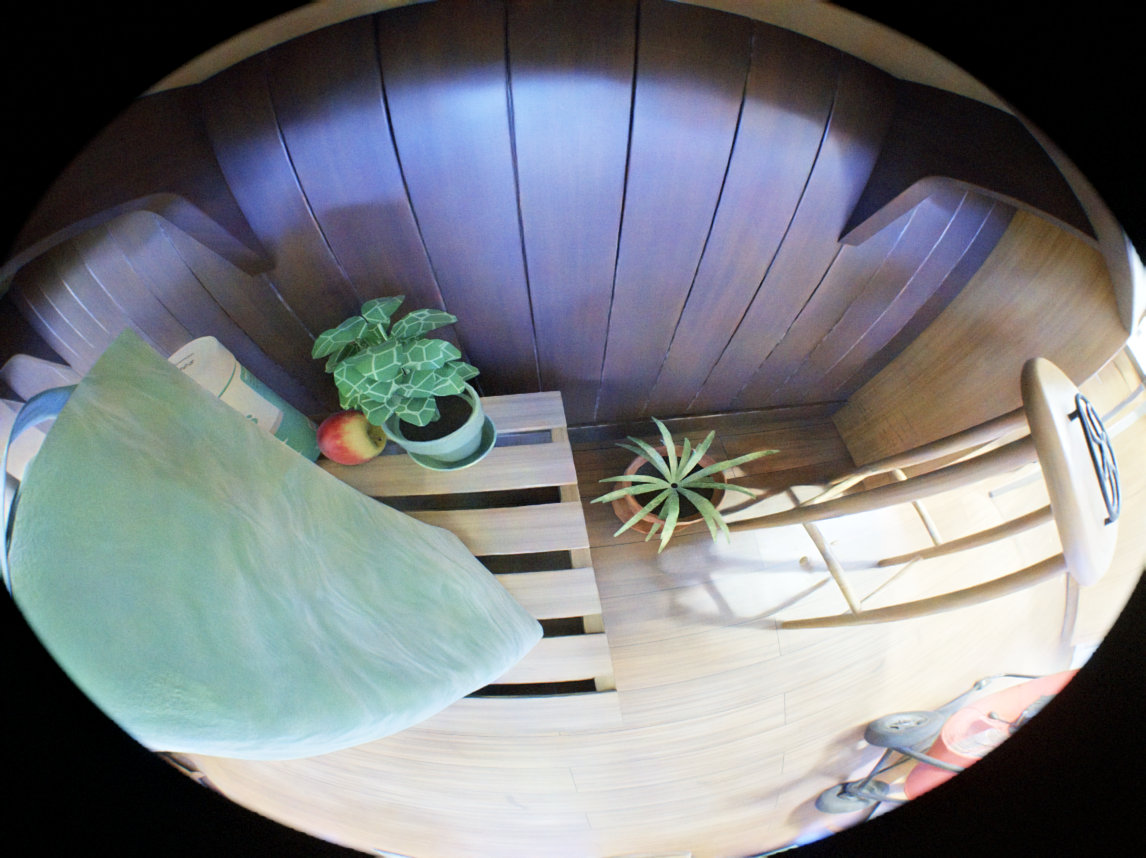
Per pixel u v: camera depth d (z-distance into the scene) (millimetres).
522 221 275
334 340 194
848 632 490
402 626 112
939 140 80
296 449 331
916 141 105
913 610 256
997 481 666
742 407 722
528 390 566
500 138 184
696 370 560
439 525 330
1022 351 259
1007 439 762
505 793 258
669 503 555
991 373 337
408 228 260
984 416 364
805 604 548
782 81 106
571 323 425
